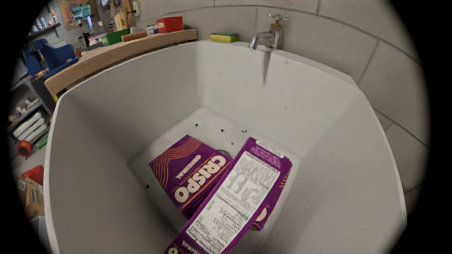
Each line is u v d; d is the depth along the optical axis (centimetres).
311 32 28.0
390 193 5.4
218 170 25.9
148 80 35.6
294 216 21.6
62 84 21.6
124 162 37.5
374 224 5.3
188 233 12.4
